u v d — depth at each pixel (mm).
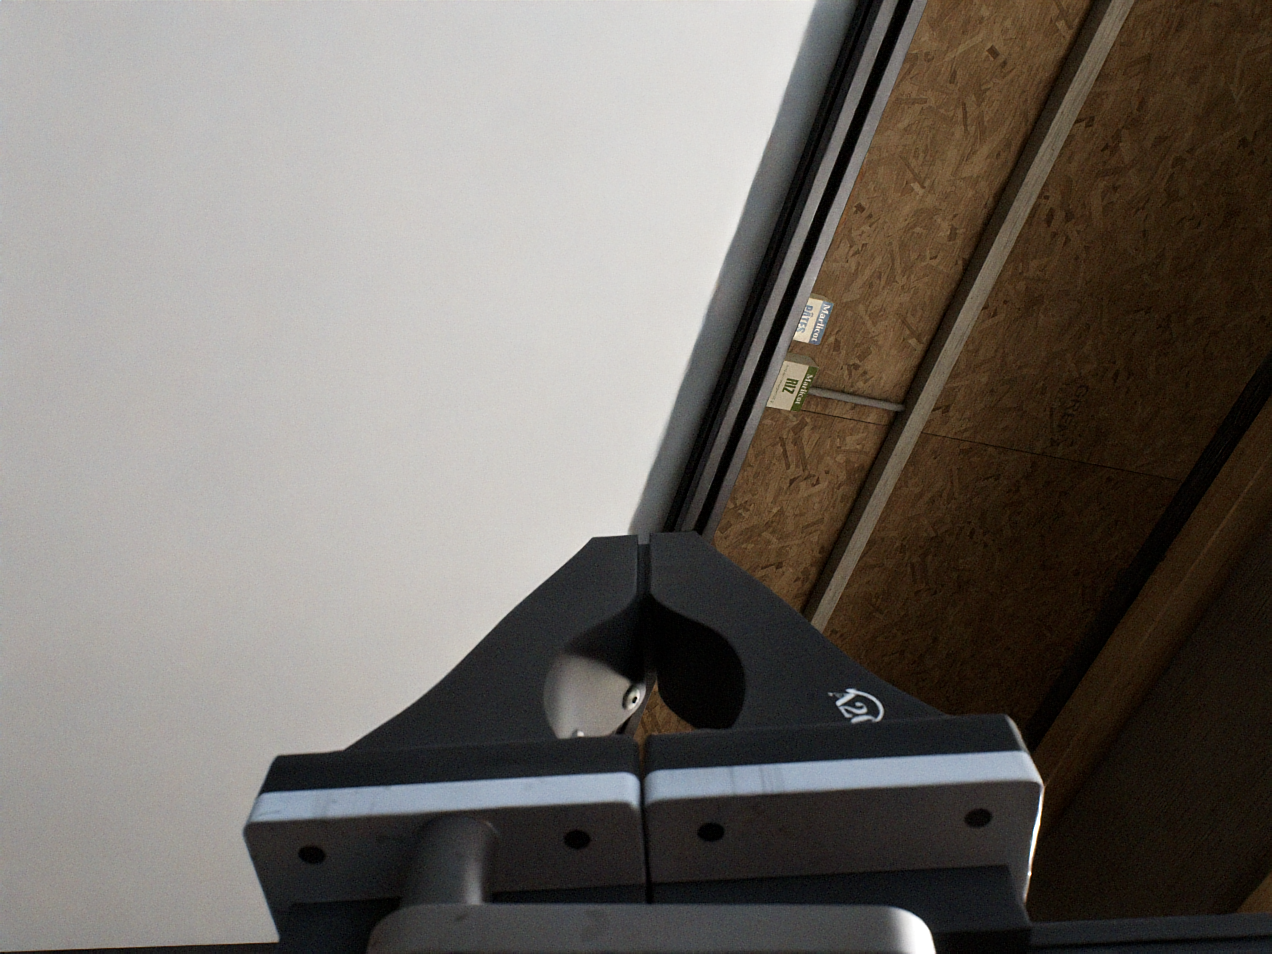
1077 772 2482
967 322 1824
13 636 943
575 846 110
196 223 796
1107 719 2396
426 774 112
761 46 833
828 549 2087
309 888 113
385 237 837
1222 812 2105
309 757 116
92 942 1172
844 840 110
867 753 111
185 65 738
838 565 2063
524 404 950
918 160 1676
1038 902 2571
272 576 979
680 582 163
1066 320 1926
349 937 109
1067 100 1642
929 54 1586
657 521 1060
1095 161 1760
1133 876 2289
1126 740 2402
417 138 803
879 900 110
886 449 1962
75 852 1096
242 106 761
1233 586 2205
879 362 1871
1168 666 2337
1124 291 1924
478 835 106
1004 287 1852
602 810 108
